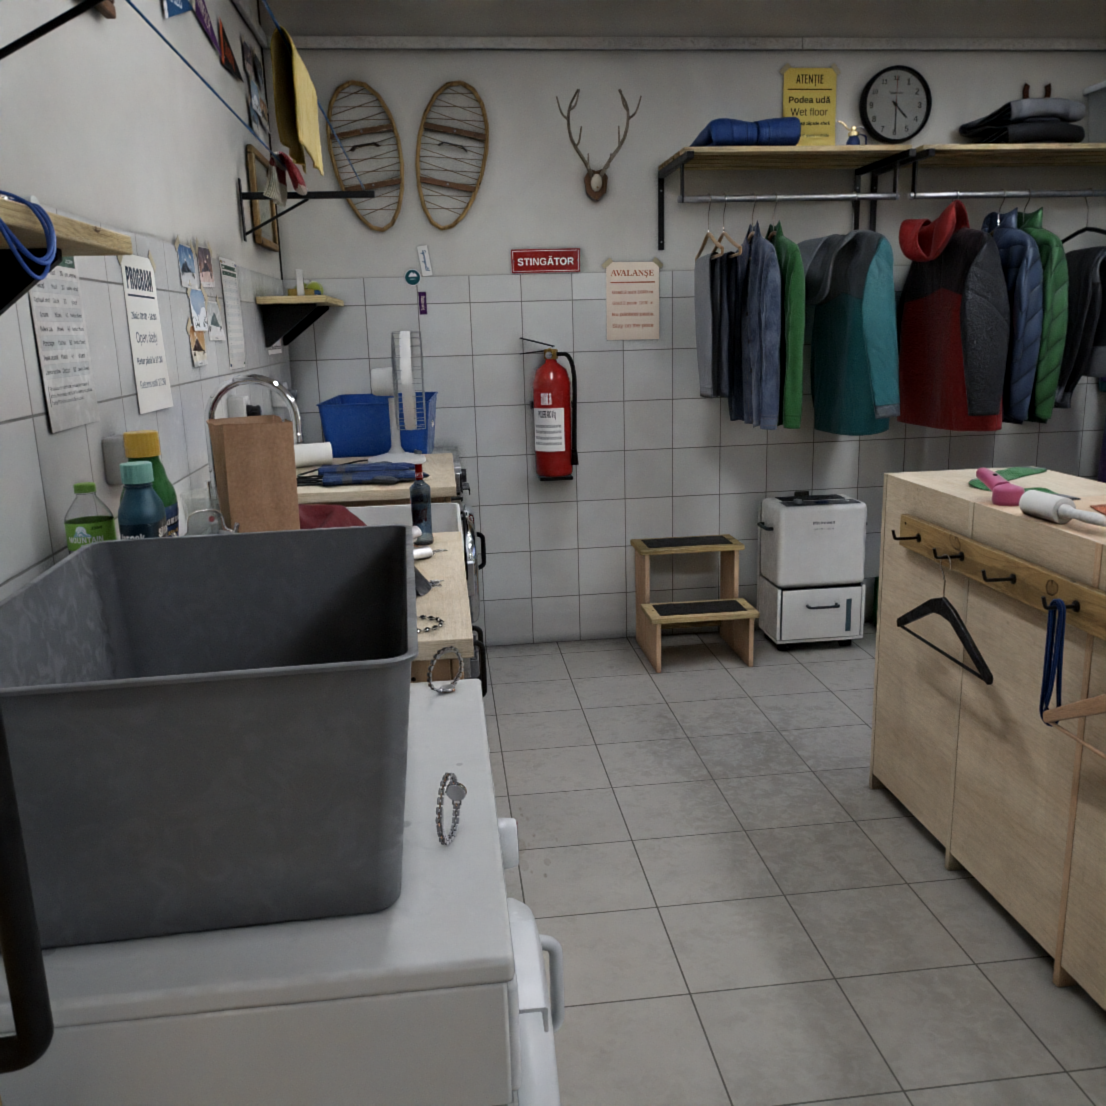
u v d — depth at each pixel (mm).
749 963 2025
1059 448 4191
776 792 2753
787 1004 1900
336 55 3533
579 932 2144
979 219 3939
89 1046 693
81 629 1066
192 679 685
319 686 707
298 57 1443
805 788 2772
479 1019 725
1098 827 1779
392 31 3537
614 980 1984
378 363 3782
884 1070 1727
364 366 3778
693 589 4137
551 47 3587
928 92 3759
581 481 3978
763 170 3798
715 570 4130
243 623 1185
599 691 3549
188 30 2427
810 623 3859
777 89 3737
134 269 1864
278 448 1427
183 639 1177
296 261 3671
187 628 1176
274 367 3385
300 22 3496
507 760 3006
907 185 3875
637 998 1929
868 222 3889
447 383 3829
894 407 3394
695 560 4110
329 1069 720
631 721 3273
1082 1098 1653
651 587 4114
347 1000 710
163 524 1349
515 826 1009
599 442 3952
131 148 1910
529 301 3797
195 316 2301
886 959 2025
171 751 705
